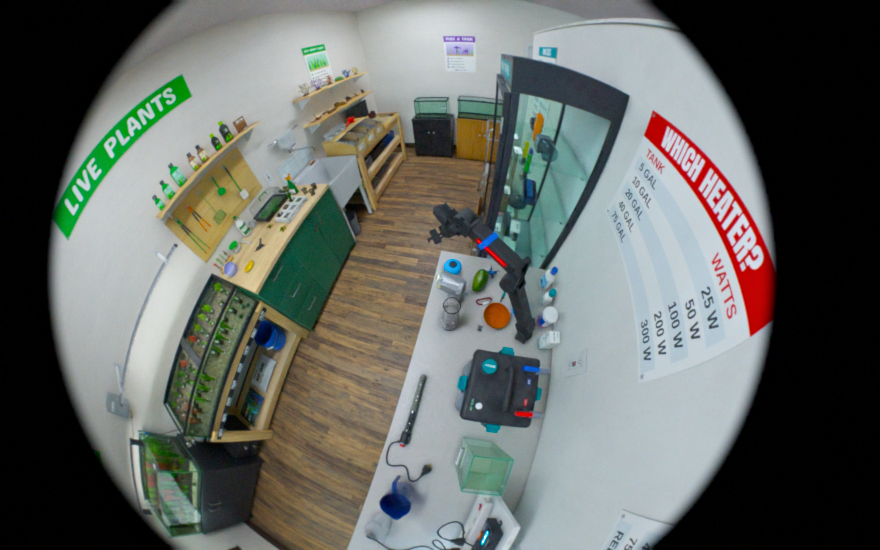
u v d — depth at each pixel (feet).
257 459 3.935
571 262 2.565
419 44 6.275
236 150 3.879
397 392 5.199
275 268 4.408
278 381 5.196
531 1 2.583
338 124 7.633
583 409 1.431
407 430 2.278
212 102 2.543
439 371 2.732
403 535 1.429
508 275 2.069
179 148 2.306
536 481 1.512
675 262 0.701
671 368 0.569
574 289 2.364
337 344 6.091
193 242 3.409
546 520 0.869
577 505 0.698
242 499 2.598
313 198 5.241
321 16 3.620
